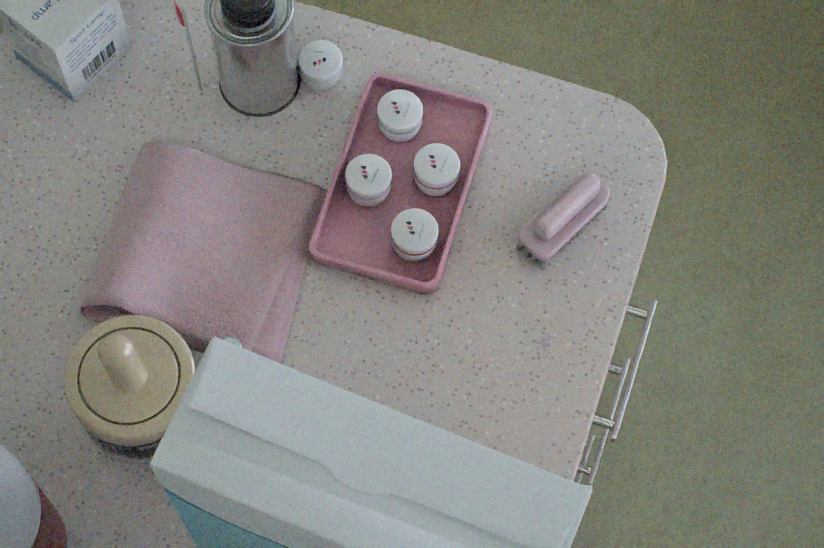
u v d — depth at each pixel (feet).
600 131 3.569
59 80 3.508
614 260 3.444
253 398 2.319
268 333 3.347
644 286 6.038
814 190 6.213
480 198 3.497
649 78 6.398
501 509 2.262
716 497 5.715
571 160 3.538
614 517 5.681
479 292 3.410
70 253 3.429
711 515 5.688
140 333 3.068
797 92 6.387
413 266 3.413
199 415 2.316
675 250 6.099
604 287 3.419
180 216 3.384
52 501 3.211
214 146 3.537
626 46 6.455
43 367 3.325
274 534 2.375
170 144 3.482
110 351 2.861
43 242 3.438
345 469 2.285
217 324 3.345
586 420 3.300
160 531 3.192
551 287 3.417
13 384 3.309
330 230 3.443
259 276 3.391
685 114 6.336
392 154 3.518
